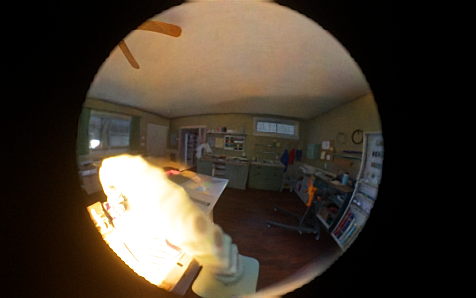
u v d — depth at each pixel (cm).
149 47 34.3
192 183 104.7
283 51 50.6
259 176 241.9
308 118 218.1
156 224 10.4
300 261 35.8
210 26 31.8
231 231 105.4
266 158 278.3
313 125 200.5
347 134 81.9
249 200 194.0
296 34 24.4
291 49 44.0
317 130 182.9
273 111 233.2
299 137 241.2
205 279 12.8
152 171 17.0
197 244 12.7
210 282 11.6
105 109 86.1
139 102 159.1
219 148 316.0
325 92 83.0
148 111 241.3
